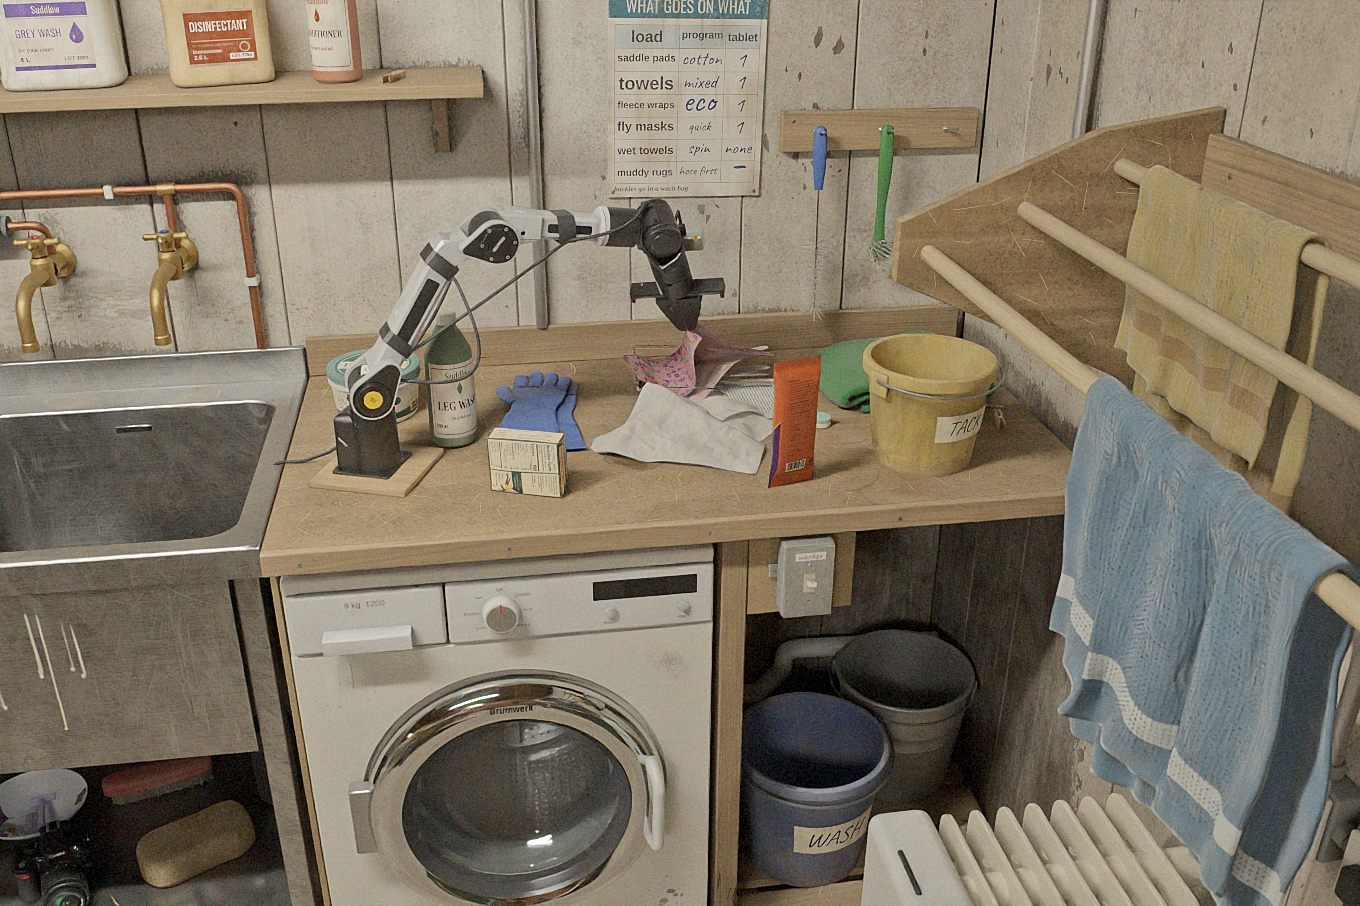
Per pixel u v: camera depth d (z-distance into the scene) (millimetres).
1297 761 878
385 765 1767
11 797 2164
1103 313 1578
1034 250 1524
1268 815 906
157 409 2073
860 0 2087
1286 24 1366
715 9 2044
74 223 2022
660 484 1806
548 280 2202
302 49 1969
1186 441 972
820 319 2297
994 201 1488
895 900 1489
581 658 1791
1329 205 1288
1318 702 853
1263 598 857
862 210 2244
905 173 2228
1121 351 1606
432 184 2095
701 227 2207
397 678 1753
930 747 2321
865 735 2251
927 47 2137
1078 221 1517
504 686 1757
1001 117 2137
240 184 2042
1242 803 886
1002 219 1500
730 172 2165
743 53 2082
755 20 2062
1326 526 1360
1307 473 1387
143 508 2136
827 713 2299
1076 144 1475
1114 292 1568
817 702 2298
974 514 1770
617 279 2222
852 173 2212
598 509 1734
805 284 2211
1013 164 2104
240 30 1812
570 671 1797
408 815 1822
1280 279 1183
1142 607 1015
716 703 1891
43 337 2092
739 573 1774
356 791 1791
